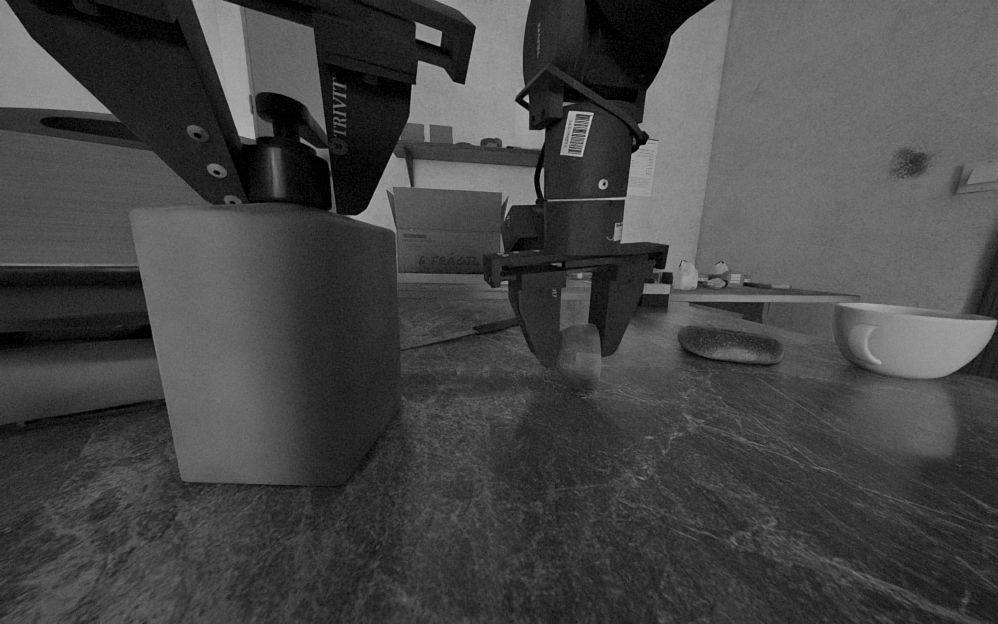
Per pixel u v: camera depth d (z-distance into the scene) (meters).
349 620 0.085
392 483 0.135
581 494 0.132
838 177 1.022
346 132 0.125
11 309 0.152
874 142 0.932
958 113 0.772
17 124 0.203
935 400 0.235
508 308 0.595
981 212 0.736
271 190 0.128
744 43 1.374
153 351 0.190
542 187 1.485
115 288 0.178
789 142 1.179
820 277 1.073
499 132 1.412
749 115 1.348
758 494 0.135
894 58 0.889
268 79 0.880
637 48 0.150
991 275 0.716
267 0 0.092
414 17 0.104
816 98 1.088
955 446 0.175
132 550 0.102
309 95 1.106
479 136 1.404
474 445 0.164
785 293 0.928
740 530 0.116
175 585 0.092
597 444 0.168
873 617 0.089
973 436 0.186
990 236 0.723
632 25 0.132
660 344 0.370
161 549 0.103
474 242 1.142
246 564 0.099
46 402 0.167
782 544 0.111
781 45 1.211
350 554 0.103
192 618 0.084
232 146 0.121
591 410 0.205
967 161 0.757
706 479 0.143
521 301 0.204
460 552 0.105
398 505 0.124
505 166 1.444
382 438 0.168
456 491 0.132
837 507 0.129
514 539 0.110
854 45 0.981
